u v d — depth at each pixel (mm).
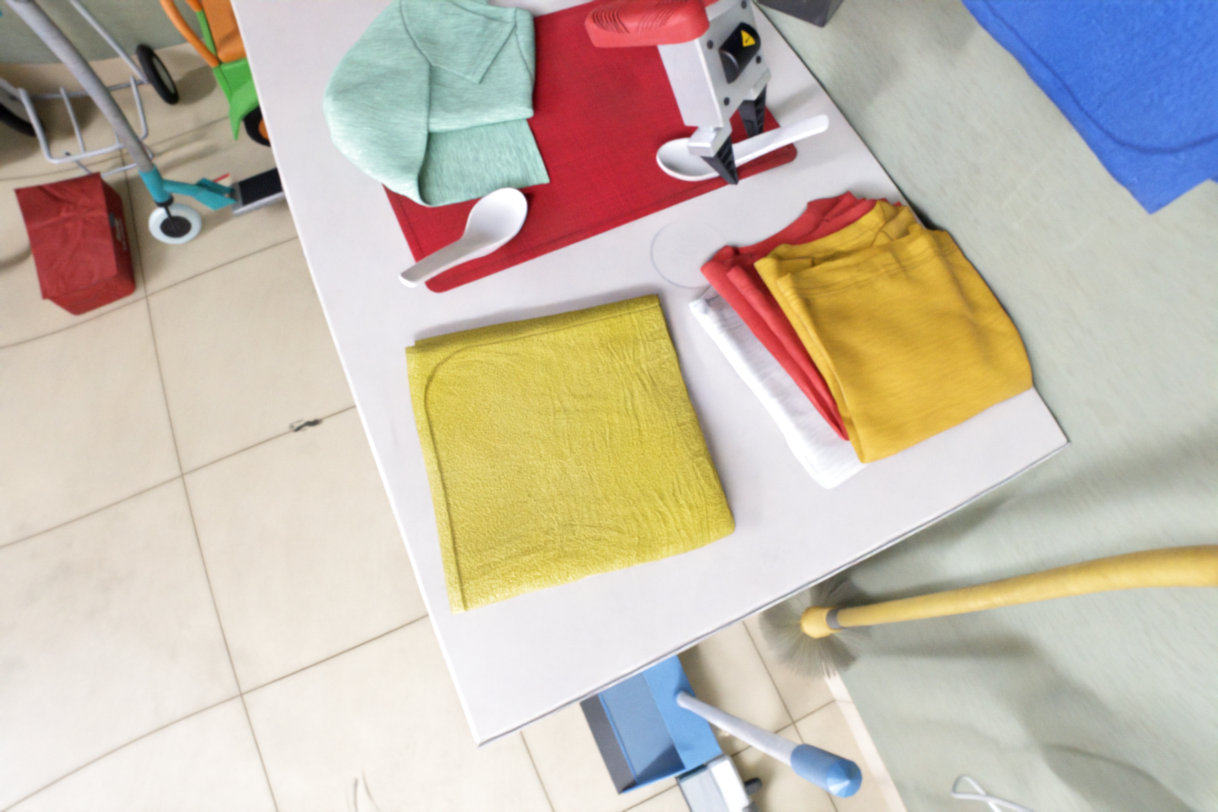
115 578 1271
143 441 1375
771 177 575
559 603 441
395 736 1202
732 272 509
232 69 1422
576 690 423
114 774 1153
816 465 471
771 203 565
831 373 479
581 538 440
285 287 1520
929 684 880
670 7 391
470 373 485
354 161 545
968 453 492
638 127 584
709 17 431
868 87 567
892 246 523
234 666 1227
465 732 1211
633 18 406
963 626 751
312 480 1364
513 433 471
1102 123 317
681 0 392
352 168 559
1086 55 313
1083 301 446
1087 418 480
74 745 1168
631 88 600
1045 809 724
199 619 1254
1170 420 417
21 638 1227
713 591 448
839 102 612
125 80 1704
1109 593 518
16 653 1218
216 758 1166
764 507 471
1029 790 736
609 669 428
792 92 612
